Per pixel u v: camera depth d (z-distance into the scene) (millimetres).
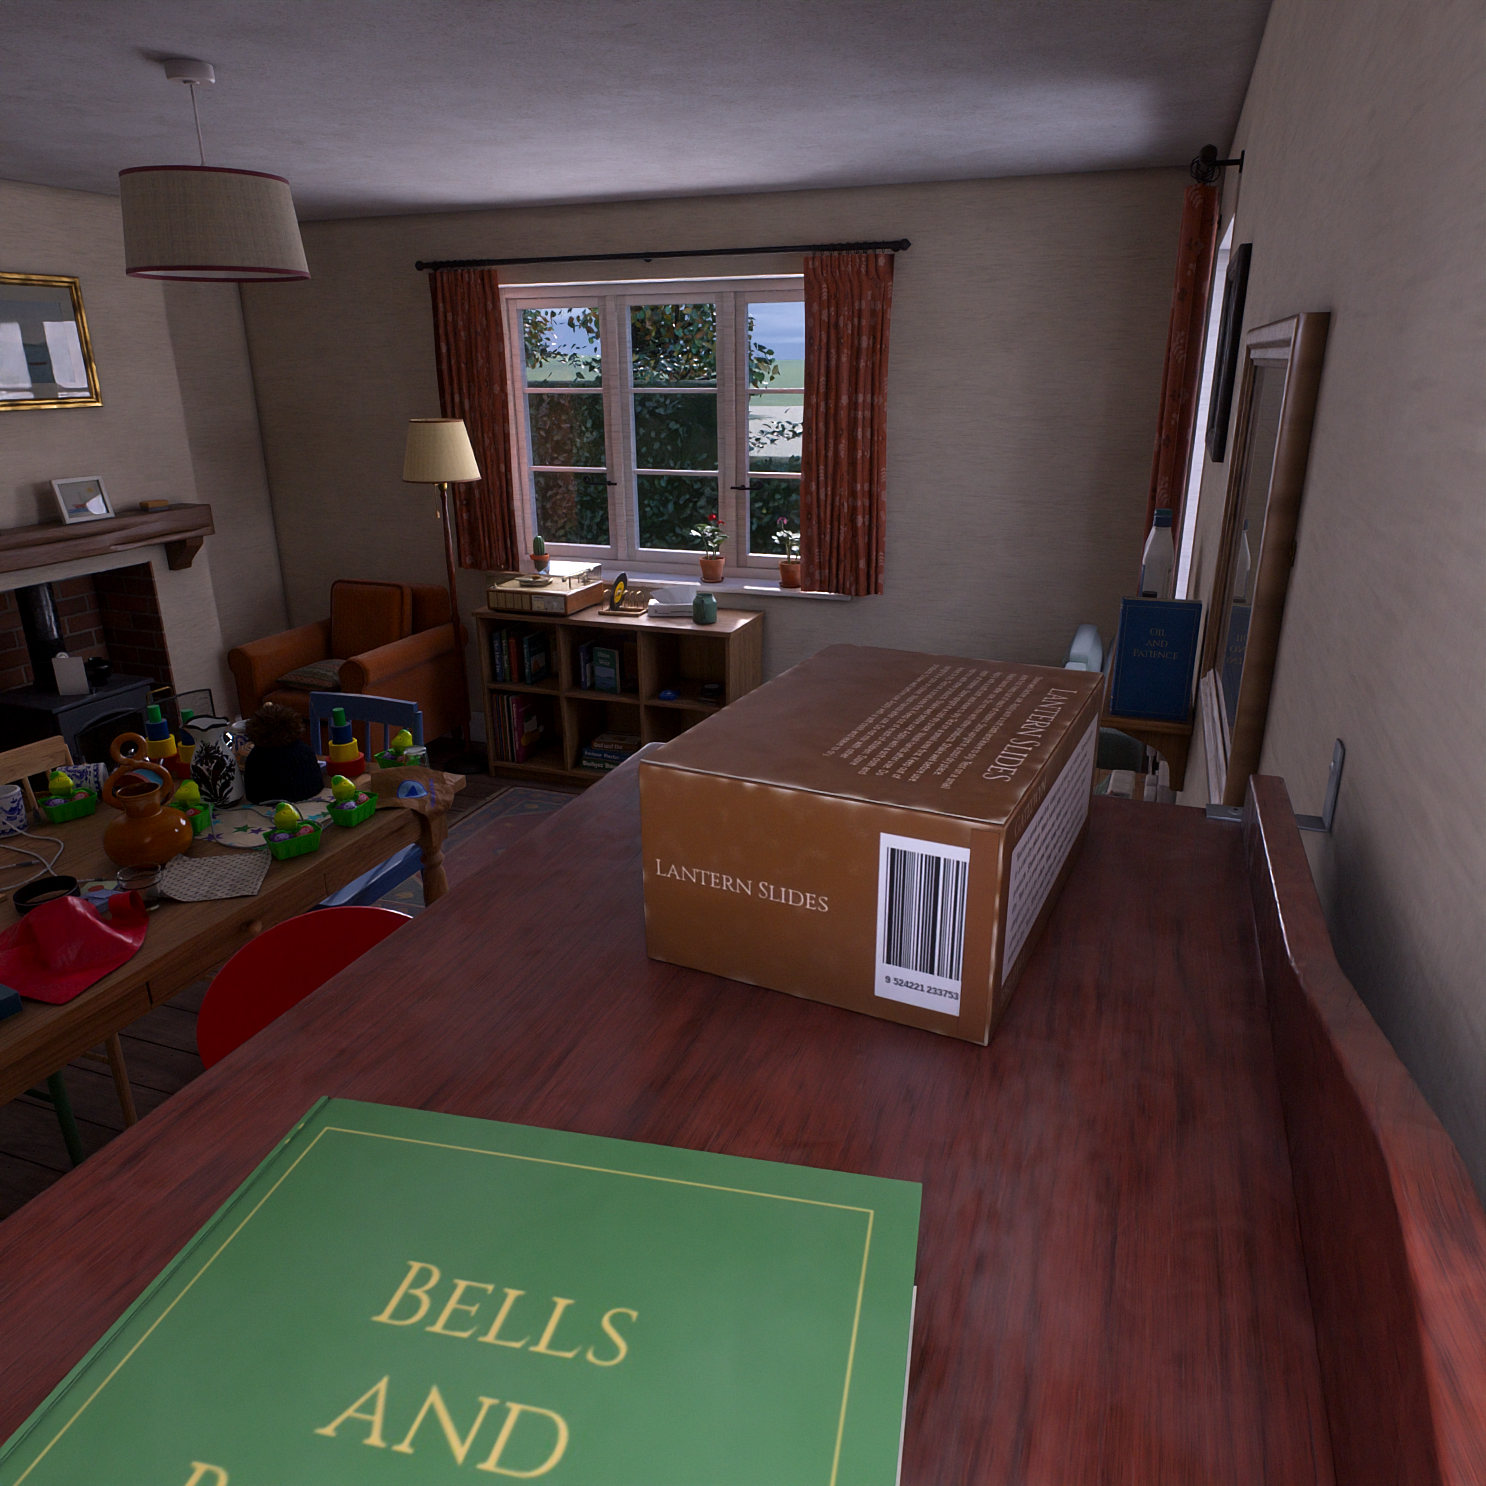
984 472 4237
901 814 367
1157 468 2754
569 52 2268
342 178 3794
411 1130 289
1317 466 739
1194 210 2507
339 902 2894
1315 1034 307
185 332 4919
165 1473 200
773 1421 209
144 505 4319
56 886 2311
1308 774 633
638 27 2102
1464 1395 180
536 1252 249
